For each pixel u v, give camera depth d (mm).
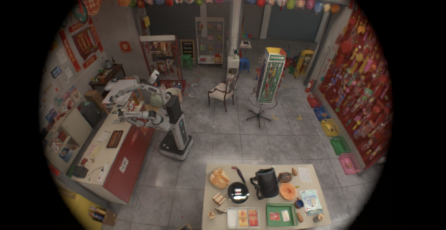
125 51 4192
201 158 2982
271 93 3029
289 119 3719
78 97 3284
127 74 4739
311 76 4515
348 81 2979
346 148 2972
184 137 2724
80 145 3028
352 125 2901
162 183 2625
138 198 2422
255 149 3125
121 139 2188
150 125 2295
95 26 3663
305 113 3866
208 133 3416
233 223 1585
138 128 2658
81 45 3280
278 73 2650
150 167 2835
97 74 3963
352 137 2883
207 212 1670
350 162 2816
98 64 3972
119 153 2105
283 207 1688
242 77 5067
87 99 3564
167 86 4278
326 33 3591
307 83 4750
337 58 3174
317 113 3853
